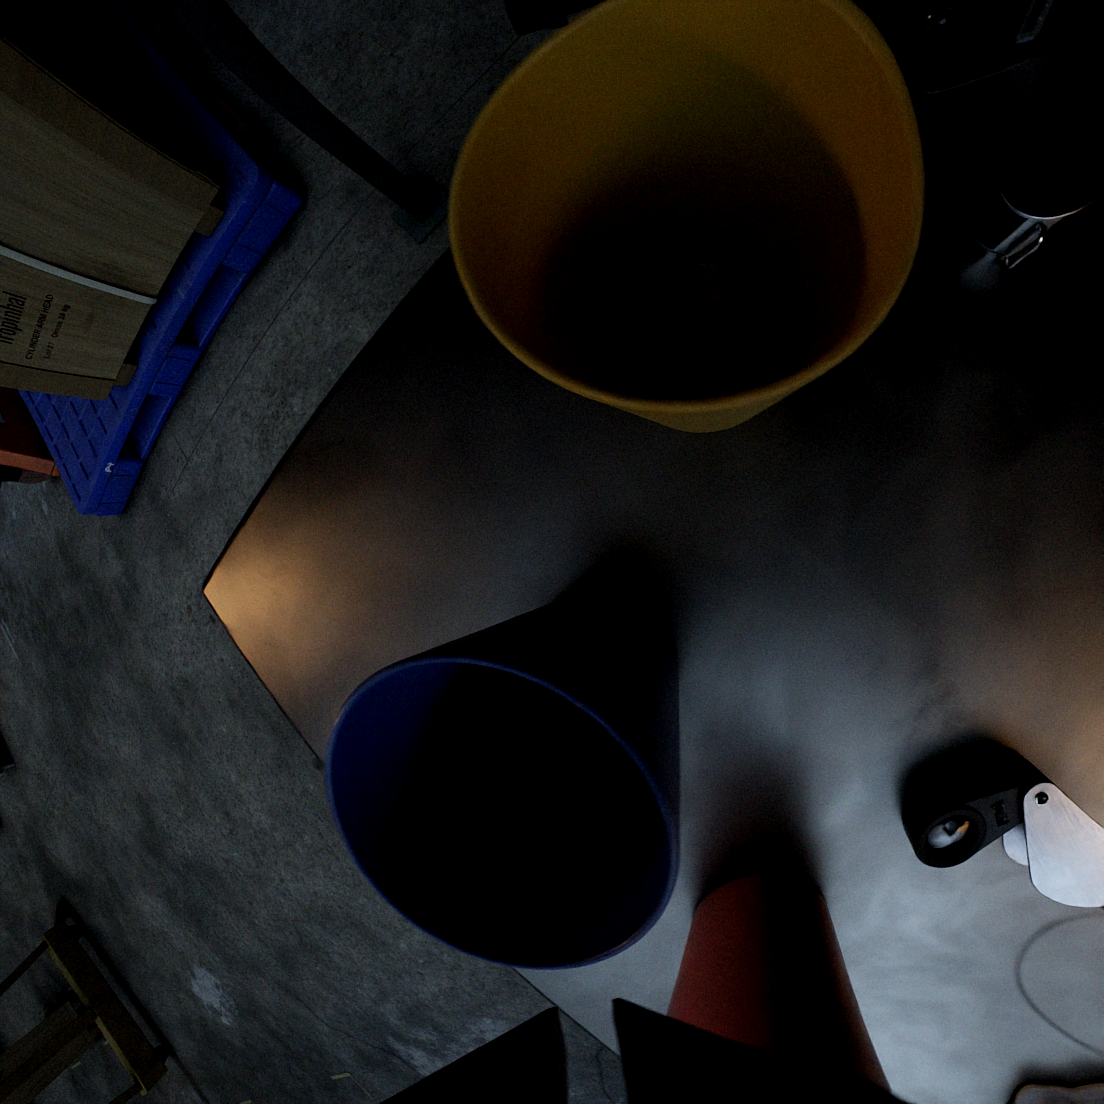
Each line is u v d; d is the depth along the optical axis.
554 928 0.104
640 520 0.174
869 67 0.055
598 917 0.102
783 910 0.156
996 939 0.156
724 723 0.177
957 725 0.152
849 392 0.149
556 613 0.132
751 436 0.160
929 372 0.140
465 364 0.183
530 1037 0.055
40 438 1.241
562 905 0.111
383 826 0.113
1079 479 0.128
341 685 0.223
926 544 0.148
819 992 0.117
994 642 0.145
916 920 0.164
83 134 0.632
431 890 0.111
